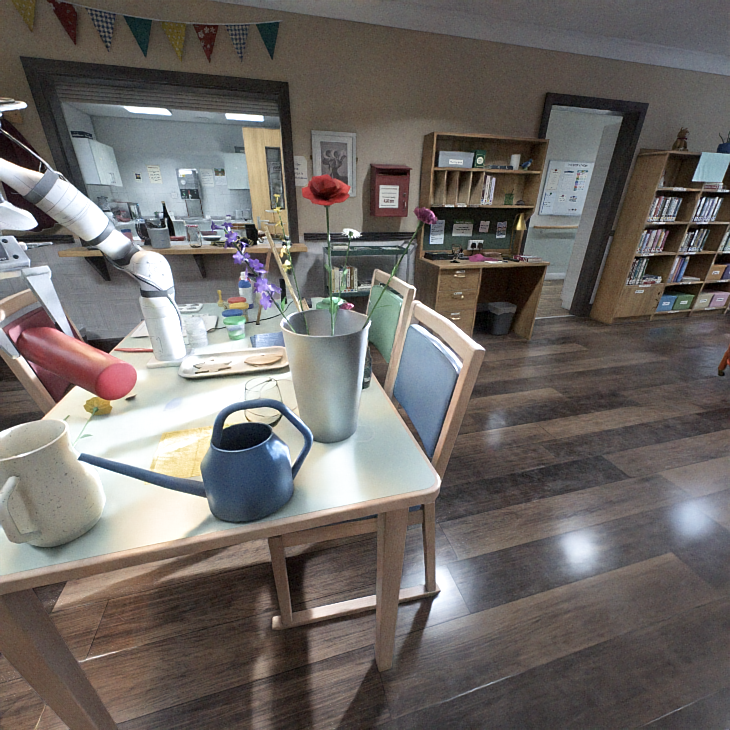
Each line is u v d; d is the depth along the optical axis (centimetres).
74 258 262.1
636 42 293.7
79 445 73.8
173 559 129.1
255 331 140.4
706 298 420.8
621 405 233.2
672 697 94.4
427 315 106.8
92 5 211.0
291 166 272.3
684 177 361.0
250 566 127.0
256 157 426.6
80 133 493.5
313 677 97.5
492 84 287.0
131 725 88.1
